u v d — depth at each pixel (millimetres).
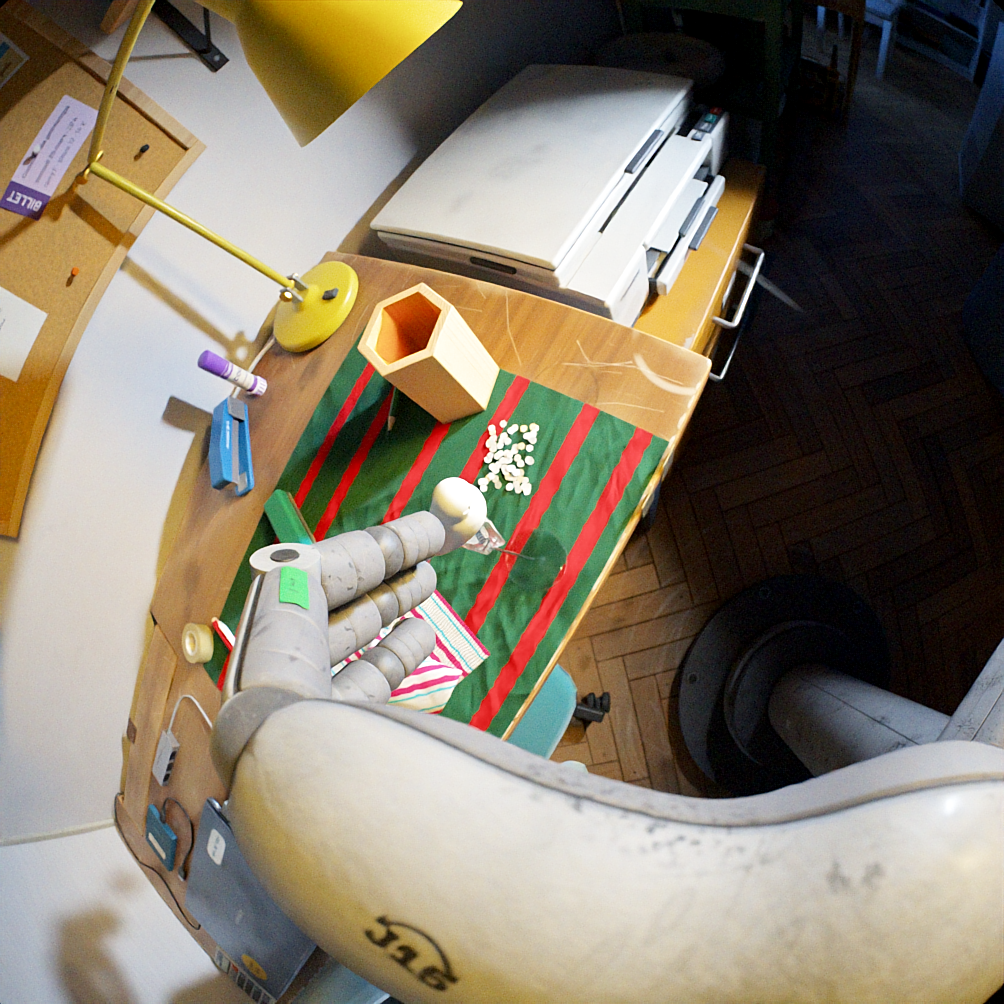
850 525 857
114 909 338
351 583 102
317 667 64
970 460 738
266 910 339
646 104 391
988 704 162
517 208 410
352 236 549
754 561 928
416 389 324
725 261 473
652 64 605
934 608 731
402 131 497
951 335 789
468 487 164
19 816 300
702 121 405
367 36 120
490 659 338
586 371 358
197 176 320
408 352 357
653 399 335
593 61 685
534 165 418
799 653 738
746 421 988
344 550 103
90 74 133
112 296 316
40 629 355
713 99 756
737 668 812
